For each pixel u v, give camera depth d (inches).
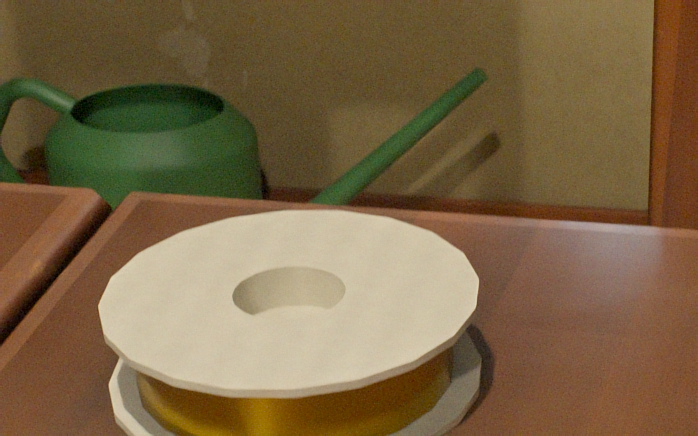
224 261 17.11
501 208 79.63
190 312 16.32
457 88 72.92
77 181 75.41
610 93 76.58
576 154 78.17
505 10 76.11
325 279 16.90
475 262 18.66
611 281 18.18
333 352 15.61
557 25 75.84
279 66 79.81
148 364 15.60
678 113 26.92
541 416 16.18
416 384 15.95
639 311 17.65
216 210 19.98
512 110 78.01
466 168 79.74
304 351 15.65
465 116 78.67
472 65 77.56
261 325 16.06
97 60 81.90
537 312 17.74
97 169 74.62
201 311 16.33
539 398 16.43
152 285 16.79
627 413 16.15
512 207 79.49
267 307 17.08
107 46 81.46
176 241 17.51
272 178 82.34
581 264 18.51
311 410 15.53
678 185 27.28
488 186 79.86
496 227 19.29
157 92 79.27
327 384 15.18
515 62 77.02
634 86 76.18
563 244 18.89
